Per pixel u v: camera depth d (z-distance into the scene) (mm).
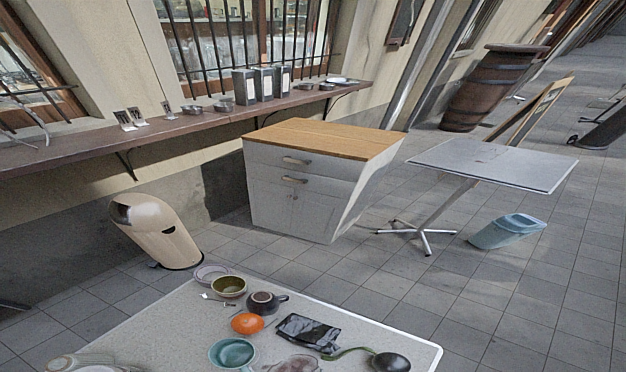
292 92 1387
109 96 913
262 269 1557
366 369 464
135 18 811
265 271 1545
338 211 1362
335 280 1502
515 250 1717
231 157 1558
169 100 1064
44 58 798
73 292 1411
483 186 2344
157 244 1229
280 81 1213
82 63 803
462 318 1329
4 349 1173
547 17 4236
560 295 1447
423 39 2015
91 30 768
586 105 4503
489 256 1670
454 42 2442
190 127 986
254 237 1773
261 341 500
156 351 483
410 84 2866
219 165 1538
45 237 1128
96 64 827
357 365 469
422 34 1994
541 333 1273
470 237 1737
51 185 997
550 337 1258
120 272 1522
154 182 1309
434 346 508
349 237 1788
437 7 1838
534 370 1141
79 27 747
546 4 3681
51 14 691
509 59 2576
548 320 1328
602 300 1426
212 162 1482
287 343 498
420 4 1718
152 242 1207
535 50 2456
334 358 478
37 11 672
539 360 1174
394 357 416
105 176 1116
